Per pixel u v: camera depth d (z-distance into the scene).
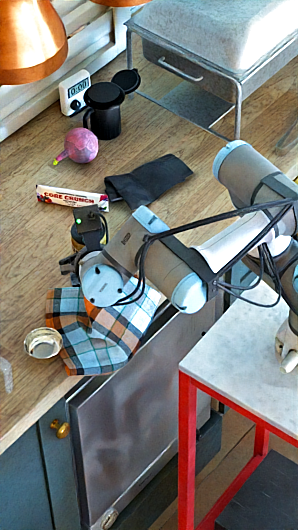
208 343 2.039
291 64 2.542
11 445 2.019
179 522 2.418
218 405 2.810
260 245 1.849
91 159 2.306
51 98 2.439
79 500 2.458
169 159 2.295
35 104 2.404
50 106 2.457
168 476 2.711
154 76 2.521
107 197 2.206
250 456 2.910
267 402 1.949
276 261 1.916
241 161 1.746
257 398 1.955
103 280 1.675
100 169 2.318
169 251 1.656
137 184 2.259
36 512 2.236
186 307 1.628
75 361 1.974
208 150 2.352
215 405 2.812
